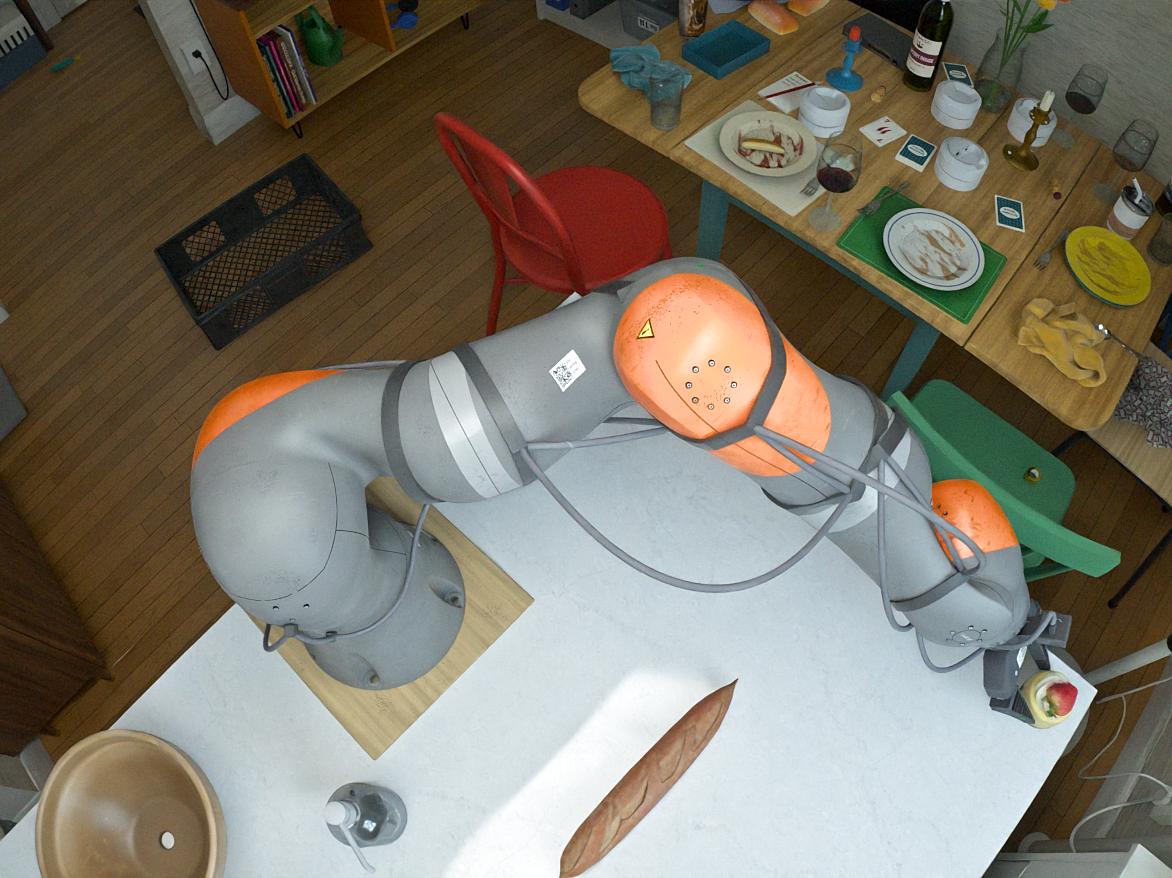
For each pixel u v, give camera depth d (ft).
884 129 5.119
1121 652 5.742
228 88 8.469
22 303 8.178
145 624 6.335
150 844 3.003
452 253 7.976
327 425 2.237
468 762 3.186
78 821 2.861
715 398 1.909
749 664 3.313
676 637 3.386
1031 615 2.888
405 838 3.047
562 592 3.505
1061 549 3.430
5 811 4.981
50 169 9.304
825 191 4.869
